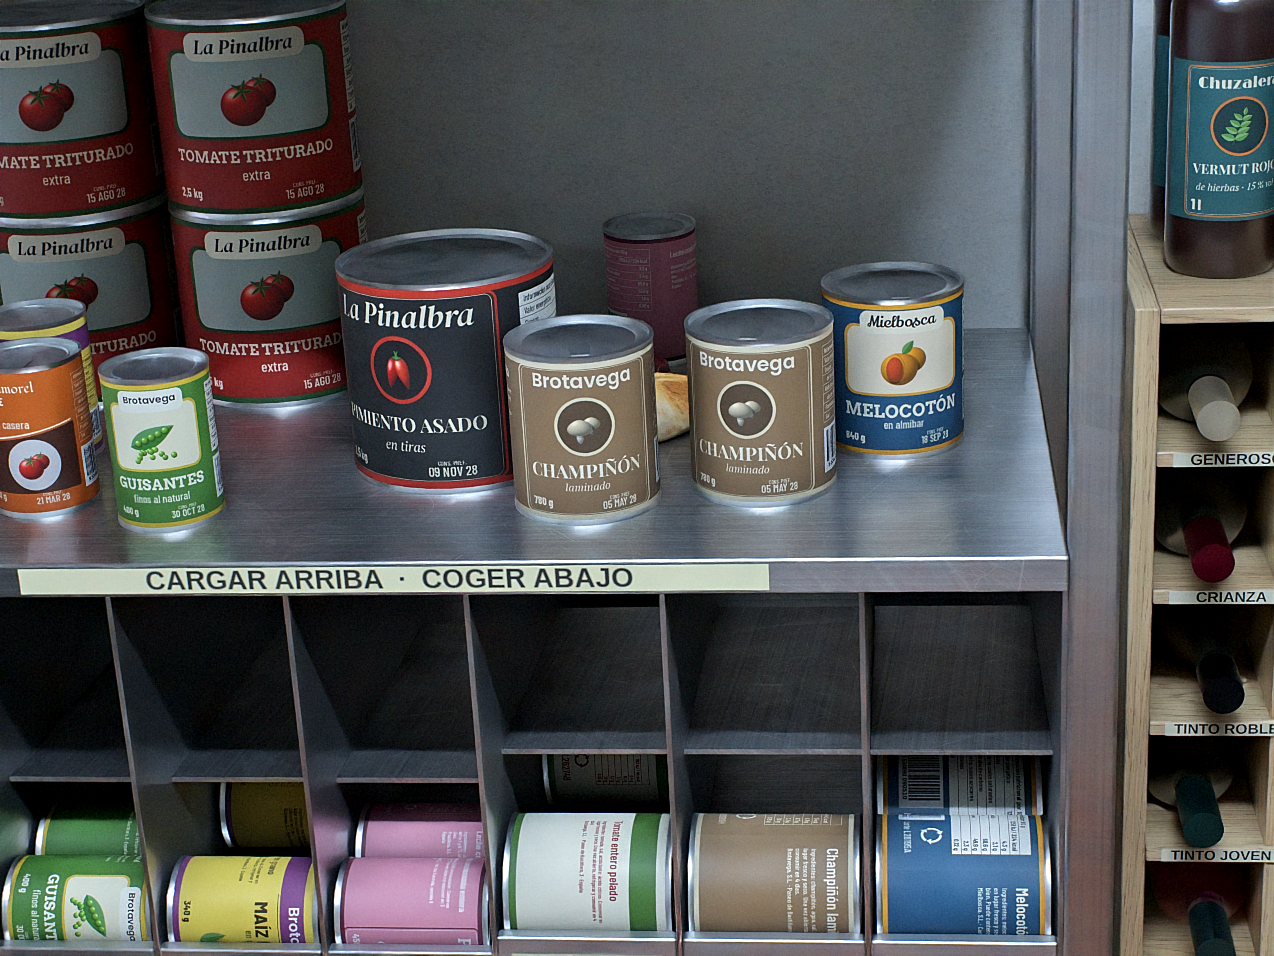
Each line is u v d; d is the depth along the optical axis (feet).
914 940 5.295
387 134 6.439
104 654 6.334
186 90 5.836
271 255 5.944
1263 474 5.887
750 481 5.228
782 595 6.738
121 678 5.268
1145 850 5.968
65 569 5.146
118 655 5.248
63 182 5.946
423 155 6.449
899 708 5.621
